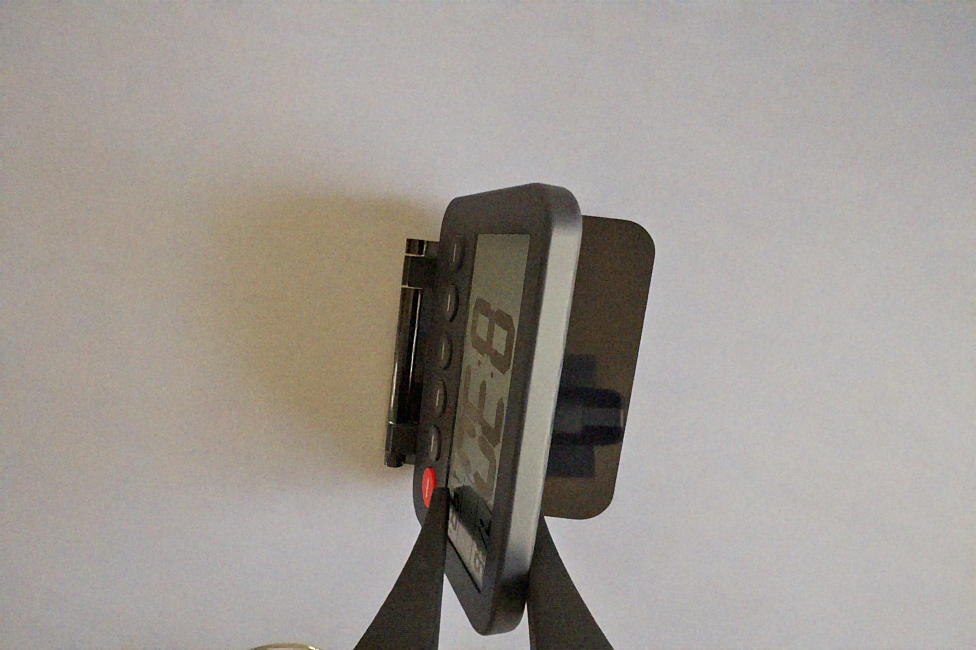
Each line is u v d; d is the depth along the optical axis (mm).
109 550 174
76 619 178
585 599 172
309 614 176
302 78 151
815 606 171
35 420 168
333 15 148
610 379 159
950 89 147
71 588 177
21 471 171
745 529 167
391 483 168
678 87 149
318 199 156
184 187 156
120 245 159
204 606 176
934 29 144
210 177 155
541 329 95
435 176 154
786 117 149
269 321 161
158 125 154
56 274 161
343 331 161
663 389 161
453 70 149
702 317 158
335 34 149
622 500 167
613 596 172
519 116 151
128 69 151
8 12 150
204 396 165
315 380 164
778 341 158
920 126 148
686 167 152
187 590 176
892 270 154
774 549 168
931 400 160
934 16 144
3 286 162
